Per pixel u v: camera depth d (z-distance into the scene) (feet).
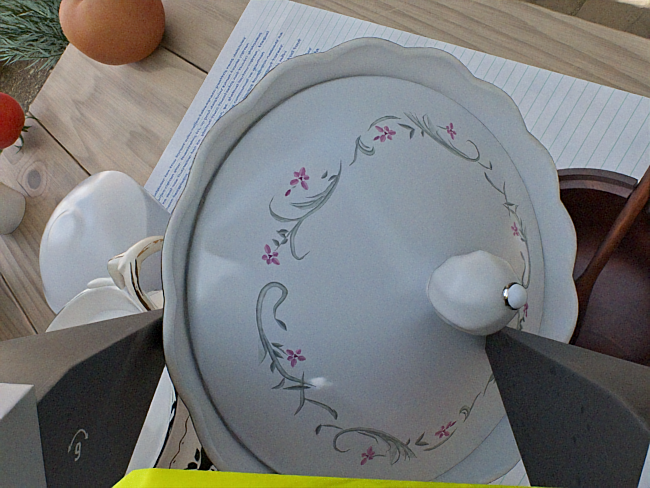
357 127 0.384
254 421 0.357
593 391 0.249
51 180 1.734
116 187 1.174
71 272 1.121
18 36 2.997
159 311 0.386
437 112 0.426
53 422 0.218
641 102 0.903
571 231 0.482
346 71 0.402
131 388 0.311
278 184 0.358
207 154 0.336
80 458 0.246
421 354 0.373
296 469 0.373
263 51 1.394
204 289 0.346
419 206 0.379
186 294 0.353
